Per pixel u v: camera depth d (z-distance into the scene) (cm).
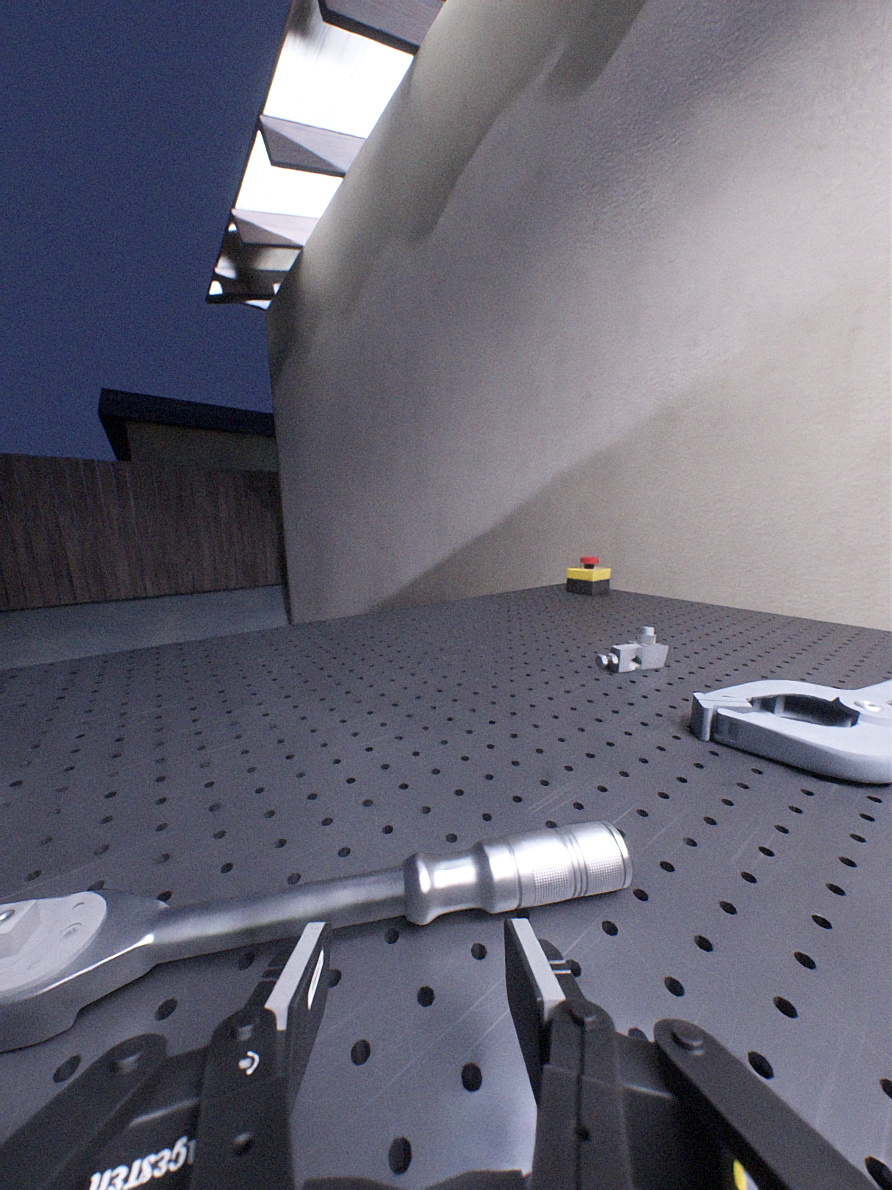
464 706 35.3
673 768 26.5
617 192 89.0
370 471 197.9
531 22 100.5
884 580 64.0
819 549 69.6
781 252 68.9
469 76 118.1
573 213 97.7
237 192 199.3
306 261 227.6
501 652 49.4
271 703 36.0
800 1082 11.9
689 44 75.7
